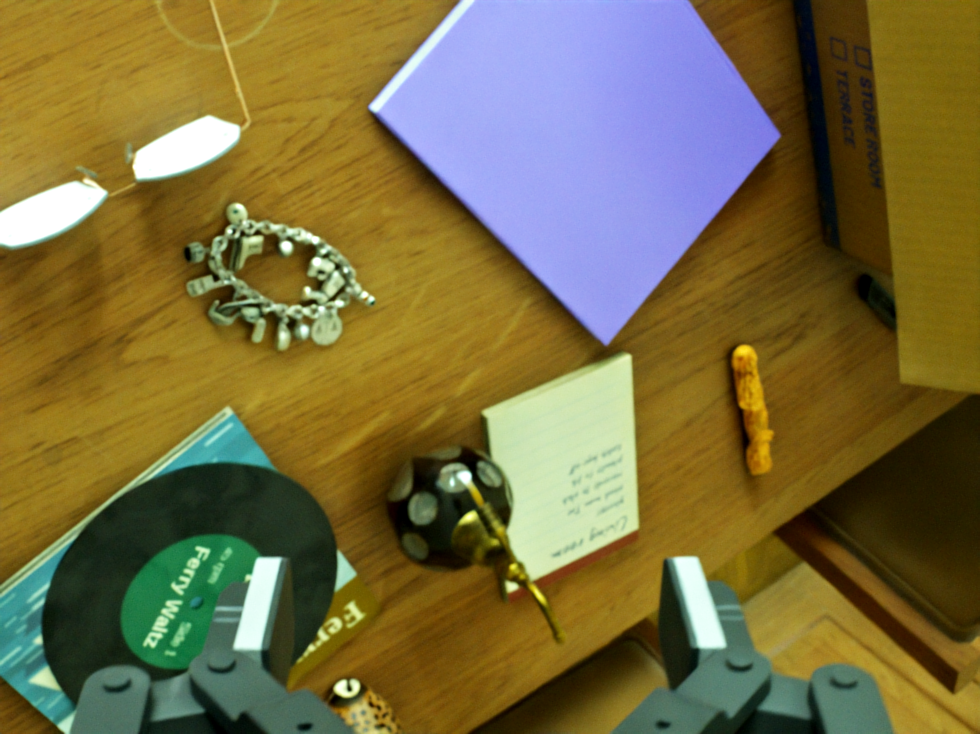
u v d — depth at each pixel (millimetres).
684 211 817
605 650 1063
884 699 2048
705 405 915
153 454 702
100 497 695
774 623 2221
